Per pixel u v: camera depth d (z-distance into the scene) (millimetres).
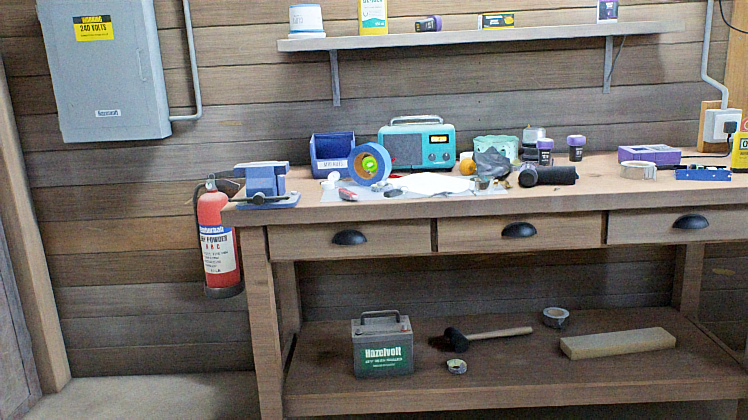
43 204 2233
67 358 2416
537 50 2245
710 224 1656
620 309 2277
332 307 2352
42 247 2272
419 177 1867
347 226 1660
